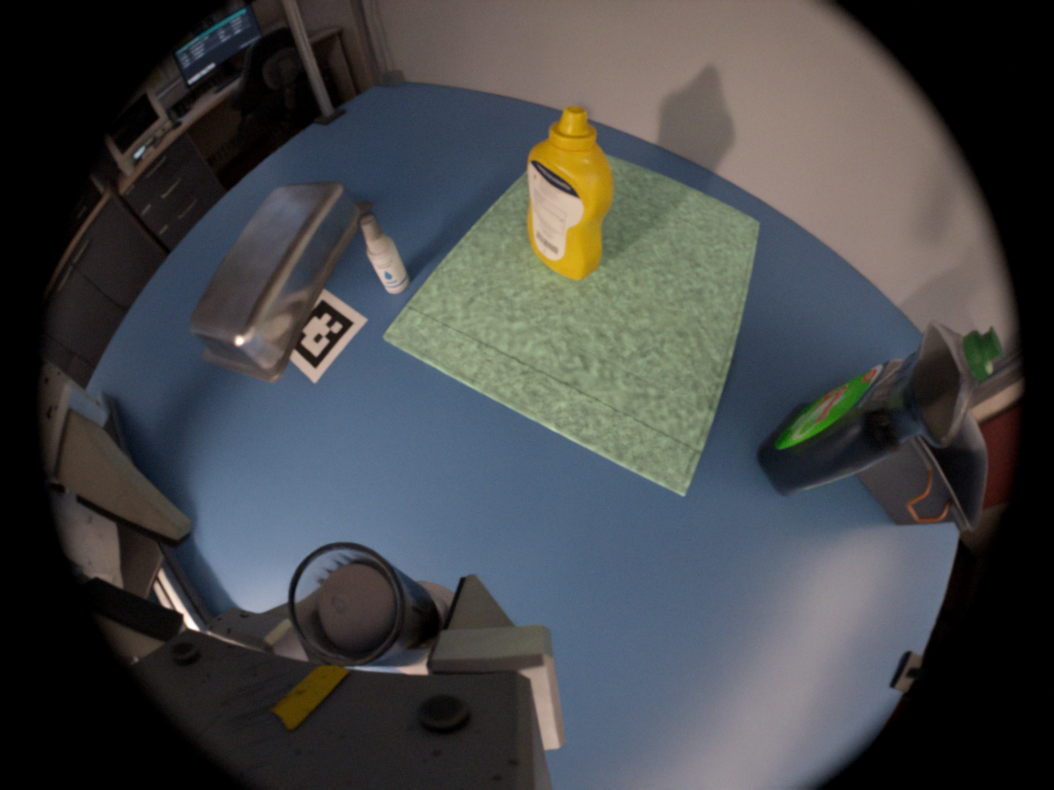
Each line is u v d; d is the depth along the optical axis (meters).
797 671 0.242
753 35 0.259
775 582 0.285
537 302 0.396
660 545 0.307
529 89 0.558
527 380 0.363
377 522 0.316
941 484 0.191
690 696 0.247
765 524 0.309
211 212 0.516
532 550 0.309
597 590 0.294
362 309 0.402
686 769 0.209
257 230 0.378
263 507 0.317
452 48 0.531
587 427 0.346
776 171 0.423
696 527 0.312
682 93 0.413
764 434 0.343
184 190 1.131
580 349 0.375
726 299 0.400
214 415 0.354
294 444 0.343
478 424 0.352
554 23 0.401
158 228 1.100
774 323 0.394
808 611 0.268
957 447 0.221
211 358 0.382
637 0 0.302
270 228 0.377
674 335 0.381
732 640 0.267
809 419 0.276
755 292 0.410
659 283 0.407
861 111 0.240
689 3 0.268
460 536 0.313
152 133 0.821
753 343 0.383
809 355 0.378
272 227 0.377
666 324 0.386
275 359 0.372
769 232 0.455
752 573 0.291
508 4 0.393
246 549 0.298
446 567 0.303
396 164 0.510
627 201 0.460
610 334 0.381
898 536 0.284
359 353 0.381
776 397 0.358
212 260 0.457
